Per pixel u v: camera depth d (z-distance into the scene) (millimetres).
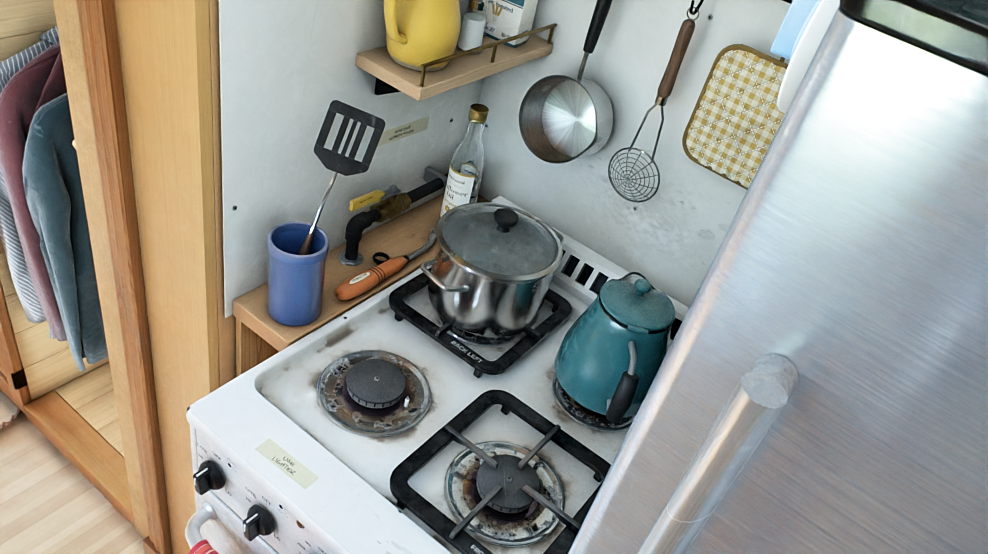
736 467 313
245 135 982
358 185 1242
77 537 1733
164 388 1322
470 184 1311
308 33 977
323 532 878
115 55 954
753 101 1060
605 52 1220
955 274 287
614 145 1282
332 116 1014
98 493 1825
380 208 1251
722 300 354
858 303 314
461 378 1136
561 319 1246
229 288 1115
